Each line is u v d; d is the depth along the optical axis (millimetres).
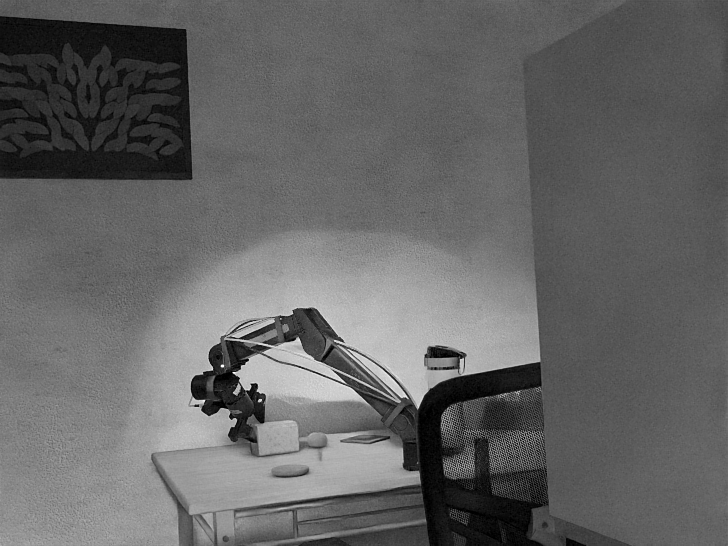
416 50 2576
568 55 1023
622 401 948
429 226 2557
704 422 830
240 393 1980
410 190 2541
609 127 954
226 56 2365
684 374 854
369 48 2521
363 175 2490
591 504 1008
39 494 2129
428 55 2589
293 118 2424
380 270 2492
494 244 2632
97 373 2195
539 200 1093
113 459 2197
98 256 2213
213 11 2360
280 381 2366
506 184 2660
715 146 805
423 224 2550
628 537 945
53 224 2178
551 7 2758
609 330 965
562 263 1049
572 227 1027
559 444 1068
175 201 2292
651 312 897
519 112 2692
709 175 813
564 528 1074
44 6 2202
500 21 2687
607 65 954
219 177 2338
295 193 2413
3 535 2095
